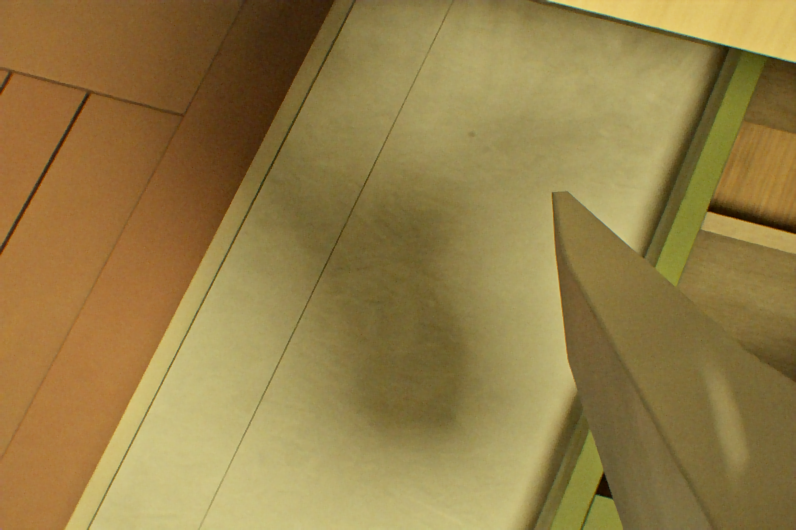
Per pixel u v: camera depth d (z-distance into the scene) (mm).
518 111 2058
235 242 1992
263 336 1949
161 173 2138
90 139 2166
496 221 2005
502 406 1921
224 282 1973
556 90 2069
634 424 150
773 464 133
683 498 135
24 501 1982
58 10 2223
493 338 1951
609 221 2006
